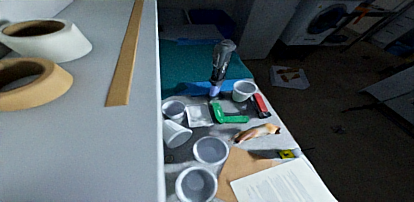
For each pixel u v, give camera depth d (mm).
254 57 2356
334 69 2395
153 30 327
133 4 439
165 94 637
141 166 133
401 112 1644
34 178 122
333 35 2650
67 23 226
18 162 129
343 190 1179
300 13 1794
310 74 2255
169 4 1919
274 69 2107
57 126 155
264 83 2036
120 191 119
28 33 229
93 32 302
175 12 1987
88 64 229
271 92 1919
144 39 296
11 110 161
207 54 889
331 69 2389
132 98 188
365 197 1155
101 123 160
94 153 138
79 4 410
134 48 269
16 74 193
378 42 3096
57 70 177
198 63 818
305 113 1709
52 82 169
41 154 135
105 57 245
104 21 343
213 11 2059
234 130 549
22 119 158
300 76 2134
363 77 2291
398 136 1571
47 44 199
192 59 841
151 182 125
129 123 163
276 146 516
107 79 209
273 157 488
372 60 2684
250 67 2281
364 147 1455
